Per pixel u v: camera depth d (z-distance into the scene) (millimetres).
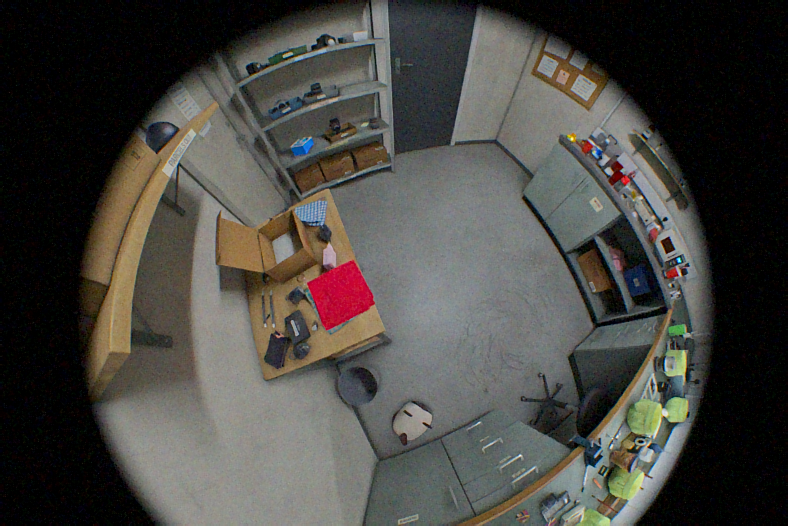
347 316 544
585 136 763
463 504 470
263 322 545
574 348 1256
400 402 1237
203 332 338
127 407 94
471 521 365
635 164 496
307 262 553
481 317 1342
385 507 589
